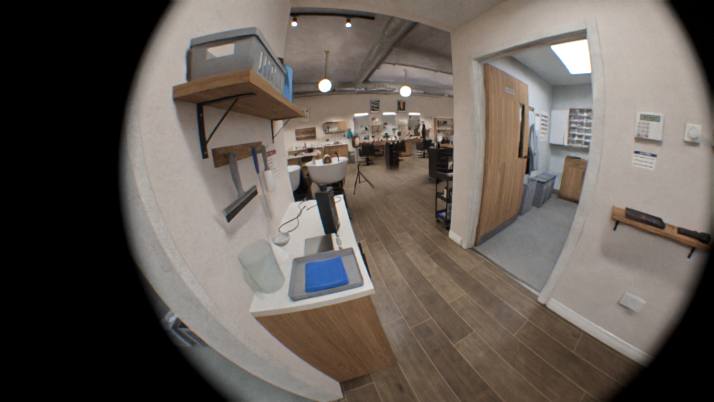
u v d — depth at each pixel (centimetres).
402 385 49.3
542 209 254.5
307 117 592.2
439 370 58.7
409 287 131.3
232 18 22.0
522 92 176.6
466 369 57.4
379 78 519.7
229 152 31.0
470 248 182.6
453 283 134.0
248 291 27.7
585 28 48.5
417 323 94.8
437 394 43.8
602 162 61.8
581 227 73.4
